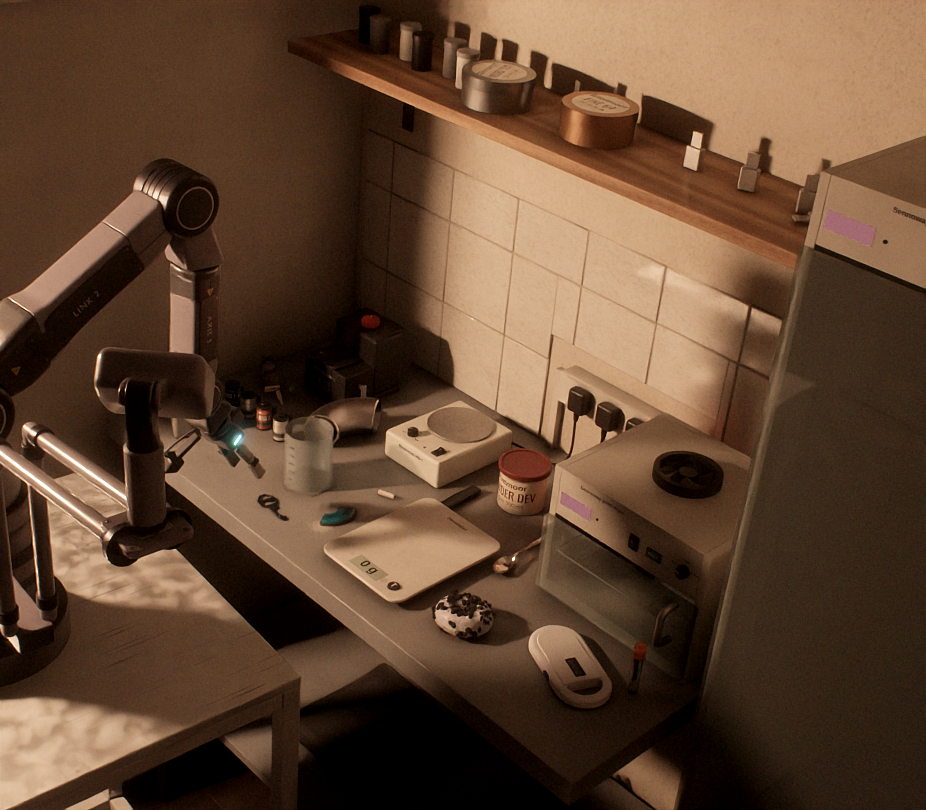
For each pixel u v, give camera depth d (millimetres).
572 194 2112
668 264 2015
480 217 2271
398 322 2521
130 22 2022
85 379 2241
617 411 2123
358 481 2176
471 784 2396
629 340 2112
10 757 1586
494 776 2417
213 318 1780
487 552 2012
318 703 2526
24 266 2072
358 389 2350
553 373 2267
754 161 1754
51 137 2011
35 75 1952
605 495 1824
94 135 2060
